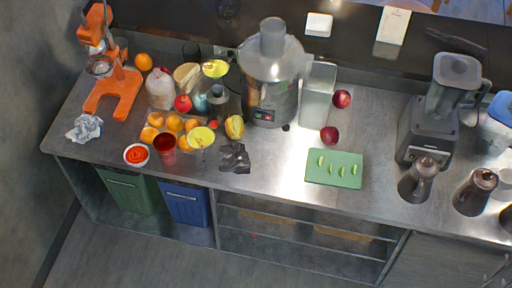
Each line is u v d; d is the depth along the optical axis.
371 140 2.115
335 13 2.258
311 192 1.976
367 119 2.177
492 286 2.207
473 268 2.113
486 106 2.208
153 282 2.689
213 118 2.133
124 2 2.293
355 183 1.983
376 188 1.987
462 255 2.045
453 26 2.214
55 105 2.448
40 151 2.396
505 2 3.948
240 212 2.443
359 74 2.230
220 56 2.342
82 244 2.808
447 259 2.102
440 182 2.003
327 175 2.003
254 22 2.223
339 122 2.167
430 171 1.815
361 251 2.368
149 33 2.230
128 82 2.244
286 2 2.297
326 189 1.983
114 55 2.100
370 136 2.127
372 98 2.242
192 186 2.298
